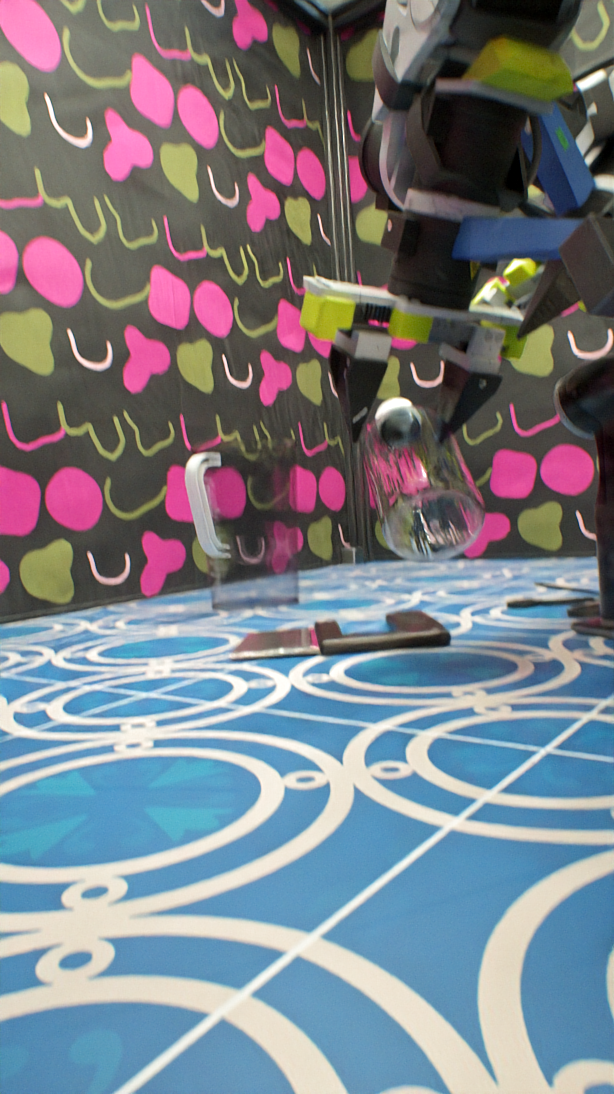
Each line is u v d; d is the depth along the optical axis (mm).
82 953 189
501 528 1211
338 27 1287
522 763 297
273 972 175
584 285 369
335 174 1306
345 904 202
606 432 522
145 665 547
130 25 991
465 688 418
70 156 914
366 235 1314
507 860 220
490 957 176
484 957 176
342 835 244
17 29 865
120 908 209
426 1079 141
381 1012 160
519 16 406
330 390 1316
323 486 1294
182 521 1039
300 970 175
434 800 267
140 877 226
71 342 907
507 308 601
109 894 217
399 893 206
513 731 338
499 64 398
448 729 347
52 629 770
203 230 1084
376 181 524
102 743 363
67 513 897
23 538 851
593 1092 136
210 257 1094
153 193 1013
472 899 201
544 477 1164
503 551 1213
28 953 191
